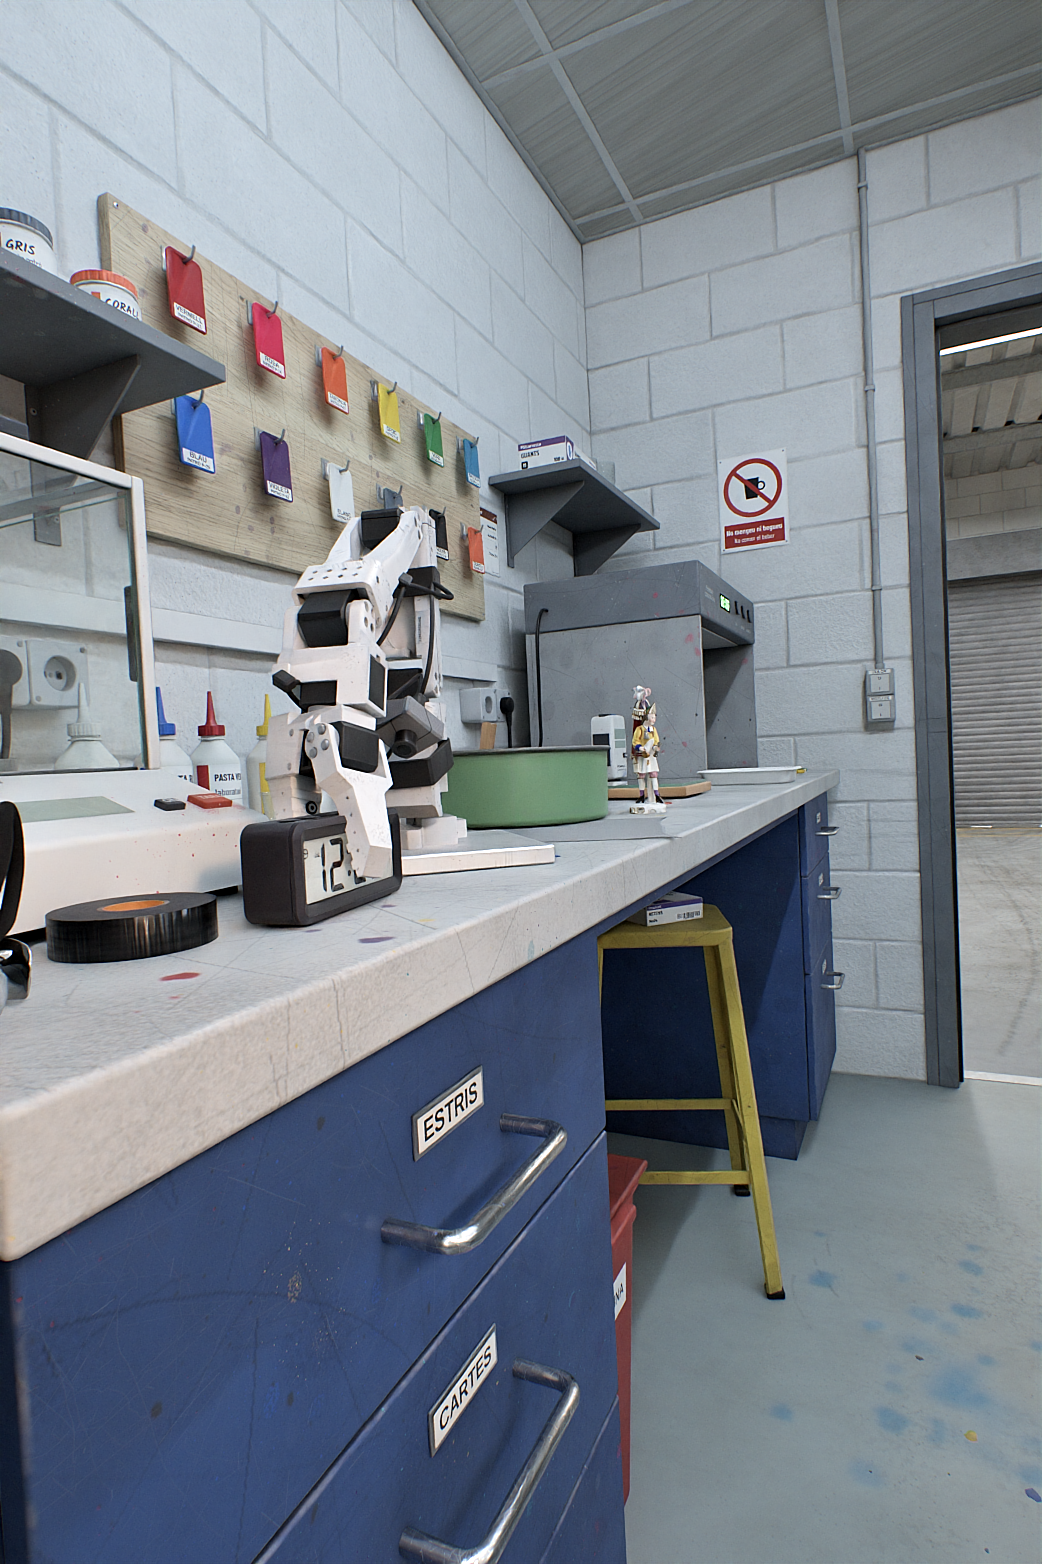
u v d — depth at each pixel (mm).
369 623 516
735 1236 1692
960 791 8744
